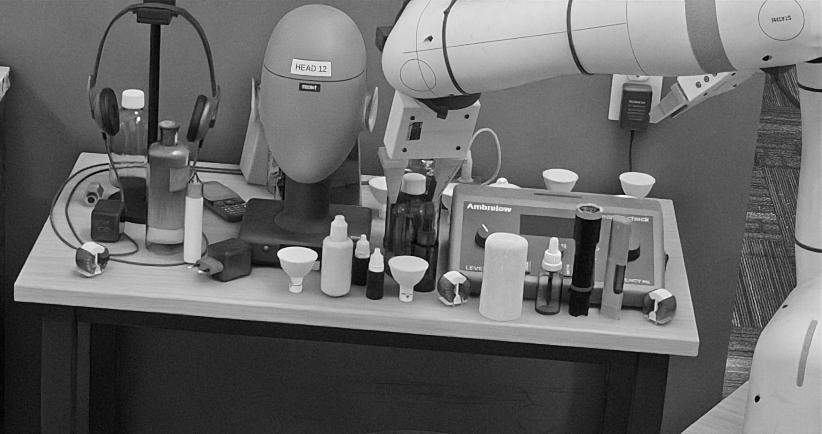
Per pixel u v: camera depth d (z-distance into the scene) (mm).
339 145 2824
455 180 3121
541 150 3212
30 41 3181
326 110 2793
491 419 3374
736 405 2799
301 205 2902
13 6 3163
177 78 3193
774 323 2463
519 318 2801
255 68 3183
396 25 2537
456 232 2896
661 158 3209
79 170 3154
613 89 3168
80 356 3361
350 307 2795
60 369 2863
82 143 3235
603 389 3348
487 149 3214
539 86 3176
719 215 3238
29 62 3193
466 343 2840
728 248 3256
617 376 3256
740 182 3218
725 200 3229
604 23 2403
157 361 3360
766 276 5006
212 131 3220
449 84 2509
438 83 2512
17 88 3208
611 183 3226
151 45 2960
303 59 2779
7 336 3354
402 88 2533
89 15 3163
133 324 2848
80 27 3170
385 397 3367
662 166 3214
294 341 3339
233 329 2845
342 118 2806
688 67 2385
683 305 2875
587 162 3216
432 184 2860
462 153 2809
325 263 2802
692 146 3201
